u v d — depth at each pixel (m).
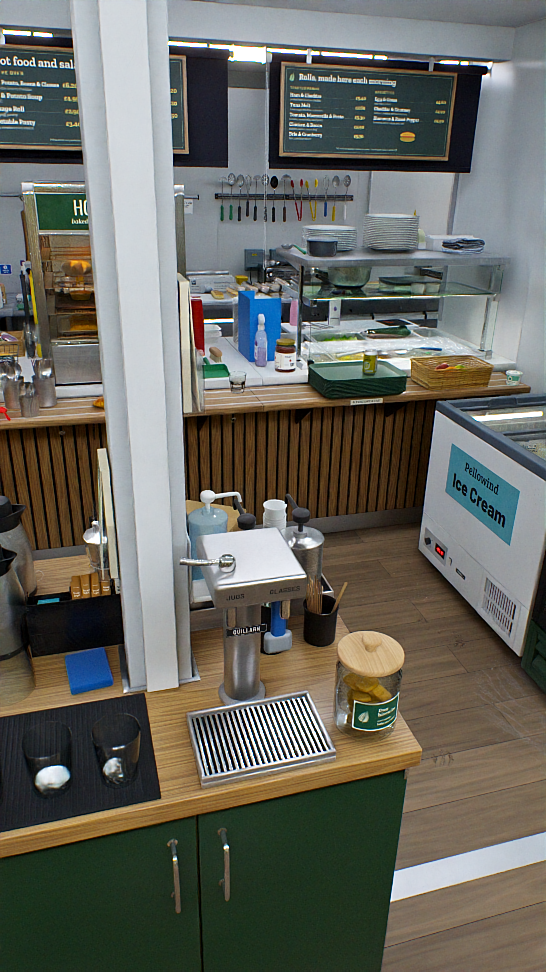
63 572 1.693
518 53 3.429
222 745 1.179
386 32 3.281
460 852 2.019
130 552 1.203
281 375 3.353
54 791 1.094
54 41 2.981
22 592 1.396
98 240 0.985
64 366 3.067
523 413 3.328
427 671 2.749
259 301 3.453
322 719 1.257
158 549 1.186
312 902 1.308
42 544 3.340
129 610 1.251
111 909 1.165
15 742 1.187
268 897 1.266
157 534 1.174
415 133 3.516
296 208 5.659
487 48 3.436
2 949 1.133
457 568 3.124
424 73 3.406
